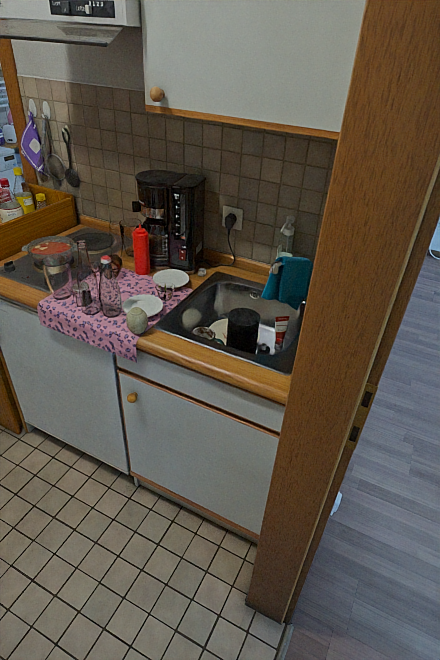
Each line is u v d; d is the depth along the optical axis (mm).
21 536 1609
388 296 655
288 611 1369
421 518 1755
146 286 1498
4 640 1336
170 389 1337
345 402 802
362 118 547
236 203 1533
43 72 1624
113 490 1790
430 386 2428
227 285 1556
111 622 1394
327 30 855
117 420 1560
